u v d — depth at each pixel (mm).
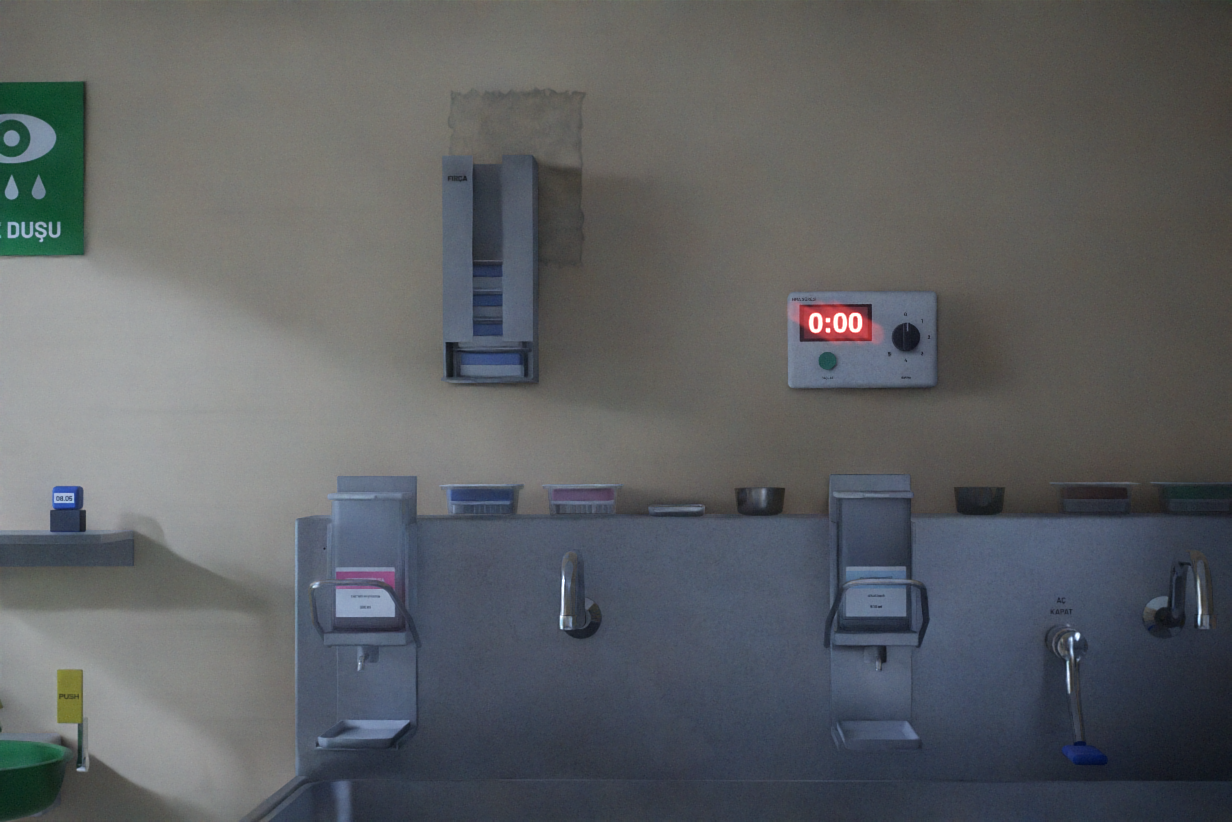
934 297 2796
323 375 2864
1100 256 2822
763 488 2736
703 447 2840
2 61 2891
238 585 2864
